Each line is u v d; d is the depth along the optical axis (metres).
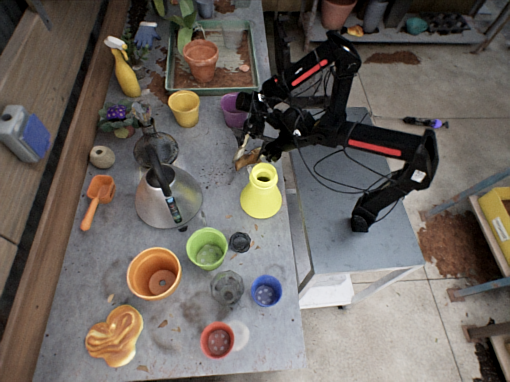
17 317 0.751
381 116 2.553
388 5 2.848
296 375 1.582
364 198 0.933
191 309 0.908
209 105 1.328
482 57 3.040
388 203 0.845
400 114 2.577
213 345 0.862
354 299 1.537
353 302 1.554
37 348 0.822
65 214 0.977
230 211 1.077
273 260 0.996
